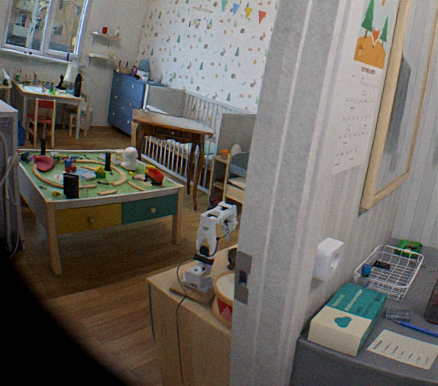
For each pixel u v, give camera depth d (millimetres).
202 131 2892
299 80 645
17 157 1209
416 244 1284
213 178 3239
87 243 1637
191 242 2266
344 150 757
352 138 791
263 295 595
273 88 659
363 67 793
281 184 623
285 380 576
